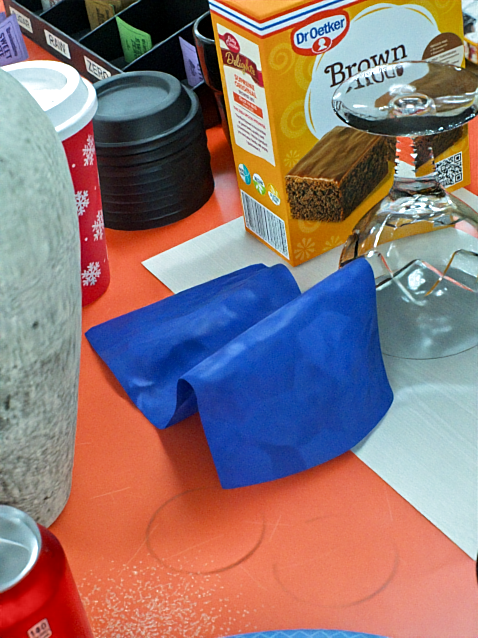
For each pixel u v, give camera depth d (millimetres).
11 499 622
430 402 707
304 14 735
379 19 767
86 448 717
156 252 866
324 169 801
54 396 598
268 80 745
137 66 1032
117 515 671
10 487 614
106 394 753
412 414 701
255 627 598
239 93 785
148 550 648
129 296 829
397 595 602
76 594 529
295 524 649
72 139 750
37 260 542
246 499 668
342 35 758
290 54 744
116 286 840
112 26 1097
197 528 656
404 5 772
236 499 669
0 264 525
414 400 710
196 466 693
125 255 868
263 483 676
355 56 771
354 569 619
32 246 537
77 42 1084
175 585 626
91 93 765
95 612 619
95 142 859
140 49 1064
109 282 842
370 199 835
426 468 666
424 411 702
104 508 677
